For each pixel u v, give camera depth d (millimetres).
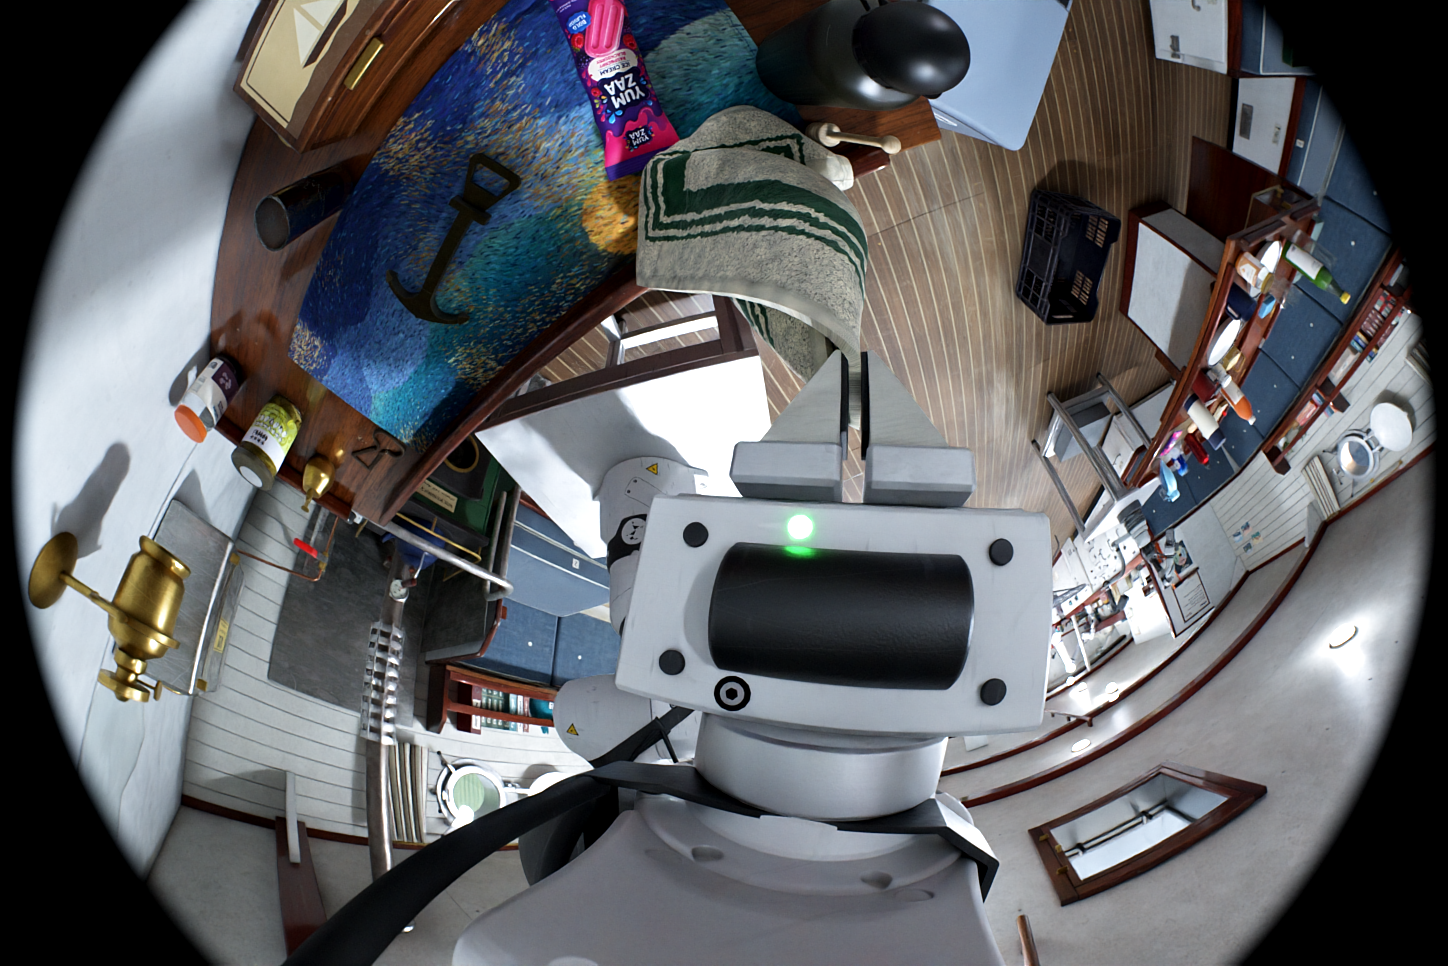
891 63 87
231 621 333
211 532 255
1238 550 1342
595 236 290
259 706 474
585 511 647
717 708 79
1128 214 822
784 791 57
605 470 570
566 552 1488
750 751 65
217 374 204
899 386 106
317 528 645
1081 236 952
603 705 370
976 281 1215
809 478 96
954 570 68
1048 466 1943
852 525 88
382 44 70
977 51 352
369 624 1051
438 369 362
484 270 290
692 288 203
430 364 354
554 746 1557
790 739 64
